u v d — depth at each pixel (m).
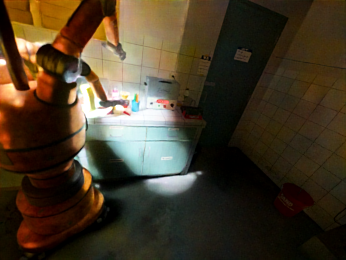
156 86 1.354
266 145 2.236
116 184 1.575
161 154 1.533
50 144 0.619
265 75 2.099
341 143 1.469
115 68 1.517
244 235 1.368
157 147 1.466
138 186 1.607
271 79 2.168
